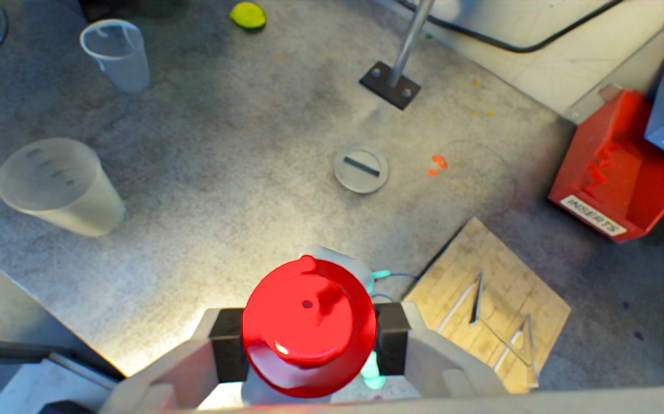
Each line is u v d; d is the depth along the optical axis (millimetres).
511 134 507
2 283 1078
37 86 395
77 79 409
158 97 419
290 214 386
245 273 349
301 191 401
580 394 68
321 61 498
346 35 532
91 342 299
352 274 109
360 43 530
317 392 94
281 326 87
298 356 85
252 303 103
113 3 470
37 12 440
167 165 383
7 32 419
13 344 803
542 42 475
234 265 350
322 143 436
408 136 468
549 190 474
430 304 347
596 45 451
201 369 94
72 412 801
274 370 96
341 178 399
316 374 96
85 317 306
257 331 100
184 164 388
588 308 406
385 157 445
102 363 1038
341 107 468
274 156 415
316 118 451
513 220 441
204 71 450
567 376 366
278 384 94
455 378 81
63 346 1012
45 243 326
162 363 86
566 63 486
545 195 469
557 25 460
